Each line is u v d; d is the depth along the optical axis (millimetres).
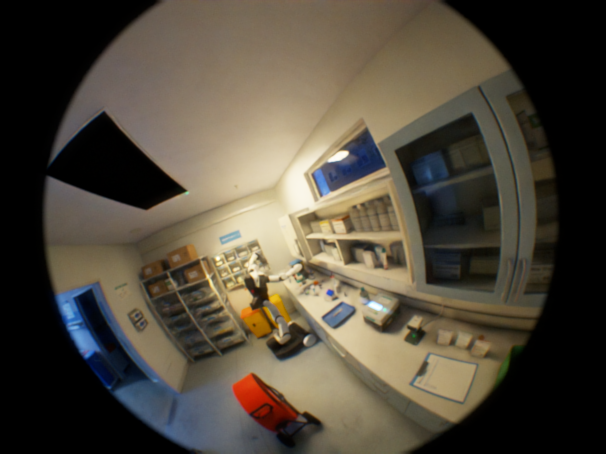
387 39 268
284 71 460
